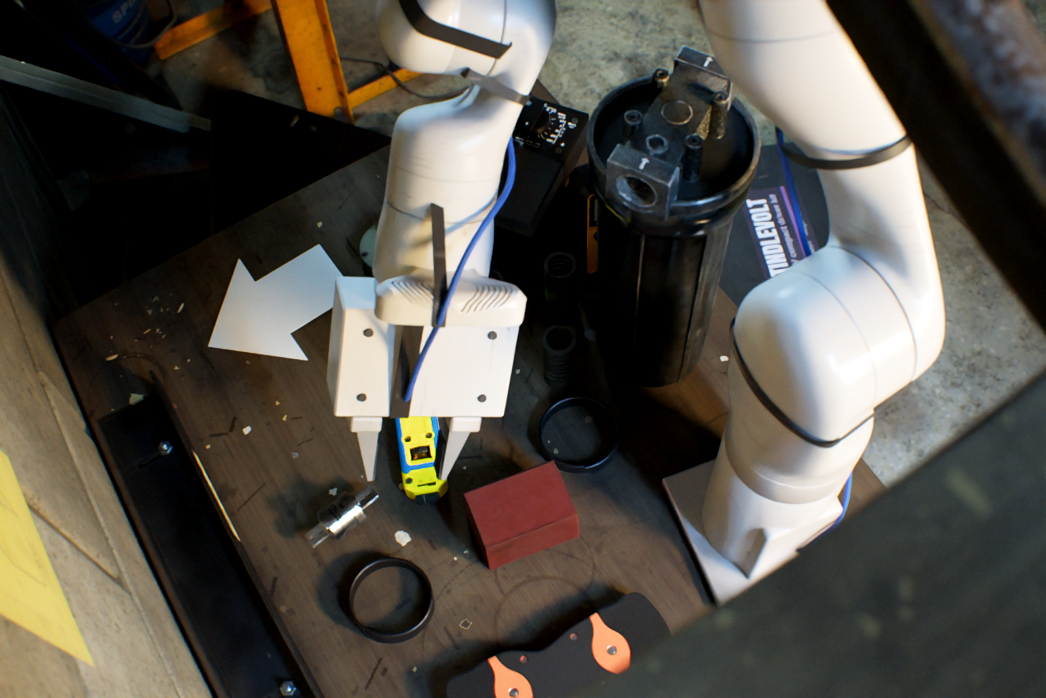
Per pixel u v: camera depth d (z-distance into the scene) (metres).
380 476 0.890
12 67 1.553
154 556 0.860
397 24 0.595
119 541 0.795
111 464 0.903
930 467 0.222
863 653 0.203
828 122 0.496
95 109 2.196
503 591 0.838
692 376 0.926
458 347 0.709
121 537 0.812
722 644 0.206
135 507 0.882
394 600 0.837
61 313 1.131
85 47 2.092
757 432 0.651
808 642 0.205
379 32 0.615
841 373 0.553
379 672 0.809
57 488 0.684
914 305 0.564
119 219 1.765
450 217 0.652
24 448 0.649
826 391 0.557
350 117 2.114
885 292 0.563
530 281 0.980
